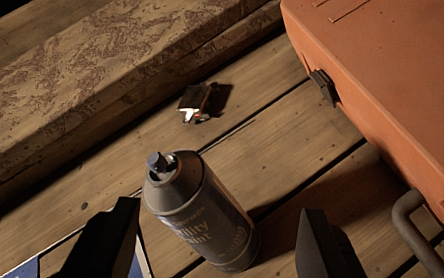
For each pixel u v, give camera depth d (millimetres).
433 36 468
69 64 676
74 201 600
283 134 585
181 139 633
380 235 447
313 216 133
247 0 683
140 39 671
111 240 107
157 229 527
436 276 362
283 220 491
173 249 501
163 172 368
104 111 642
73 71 657
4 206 629
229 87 688
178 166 368
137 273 487
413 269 413
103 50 678
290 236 474
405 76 437
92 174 629
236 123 627
